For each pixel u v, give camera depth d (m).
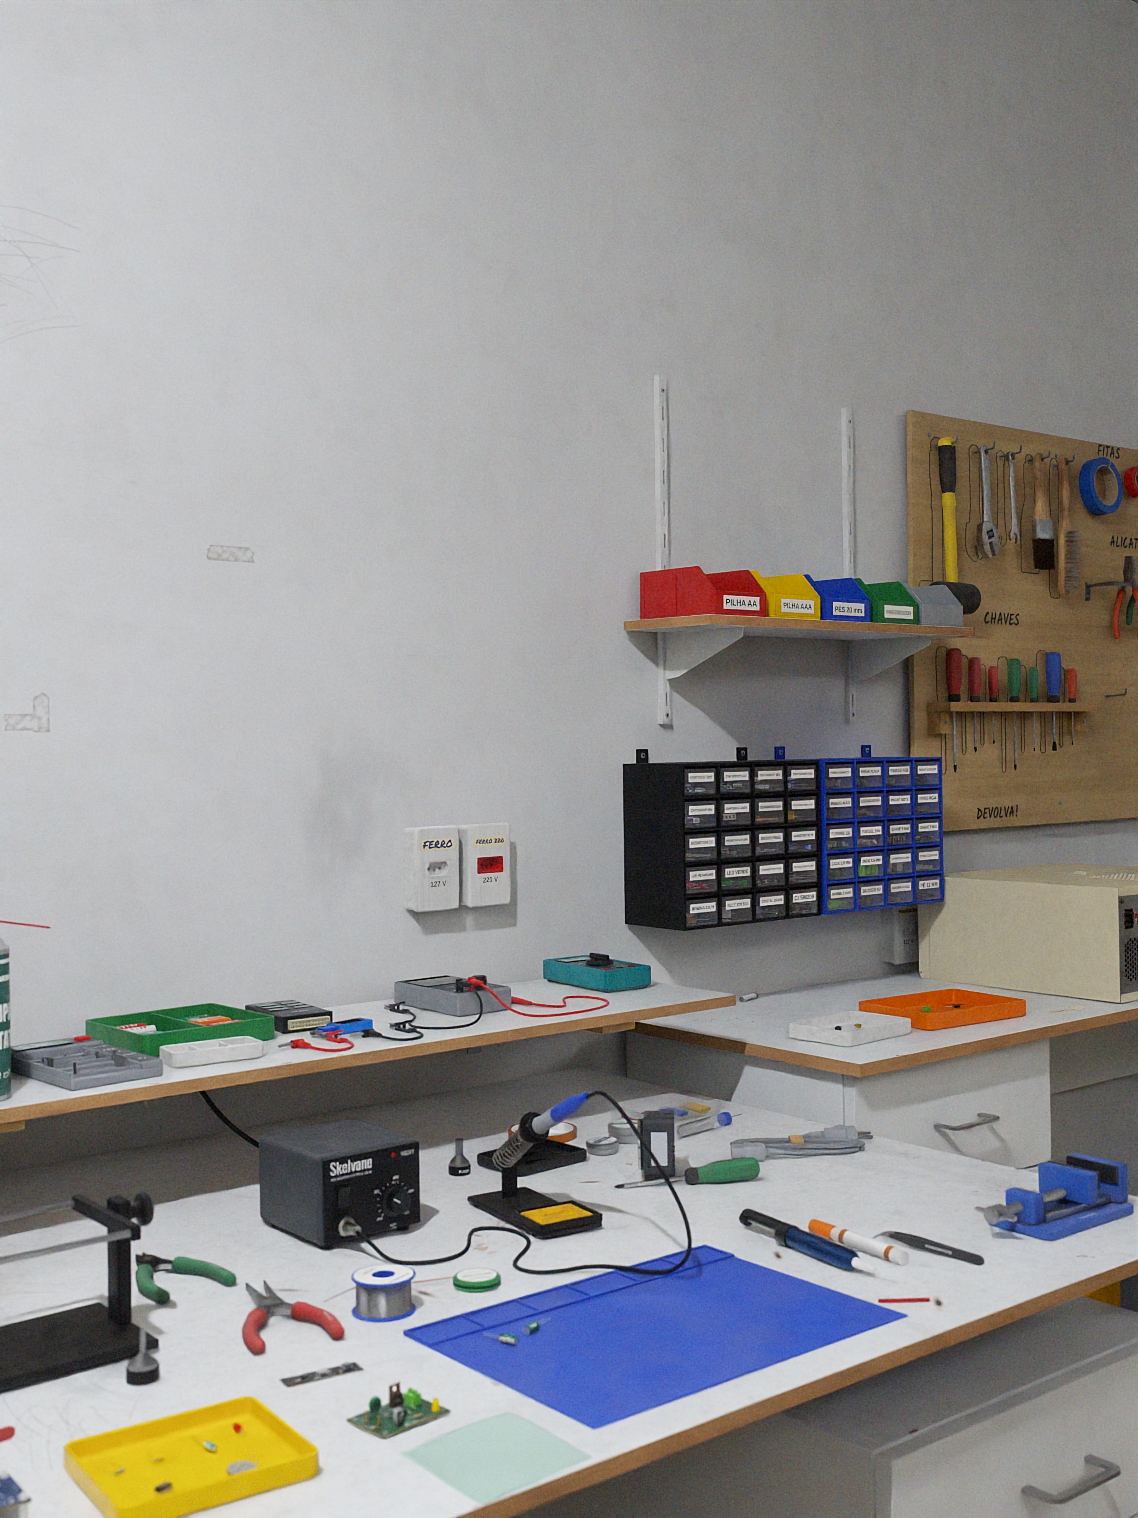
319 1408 1.228
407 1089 2.283
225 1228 1.685
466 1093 2.310
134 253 2.035
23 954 1.942
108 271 2.014
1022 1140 2.402
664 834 2.463
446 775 2.328
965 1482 1.418
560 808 2.459
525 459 2.420
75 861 1.983
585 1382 1.264
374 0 2.259
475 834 2.318
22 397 1.945
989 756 3.075
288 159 2.173
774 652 2.753
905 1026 2.328
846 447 2.852
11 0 1.941
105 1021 1.943
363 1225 1.625
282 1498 1.084
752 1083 2.313
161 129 2.059
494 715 2.382
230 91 2.120
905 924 2.912
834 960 2.844
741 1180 1.831
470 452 2.357
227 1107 2.109
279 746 2.159
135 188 2.037
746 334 2.714
